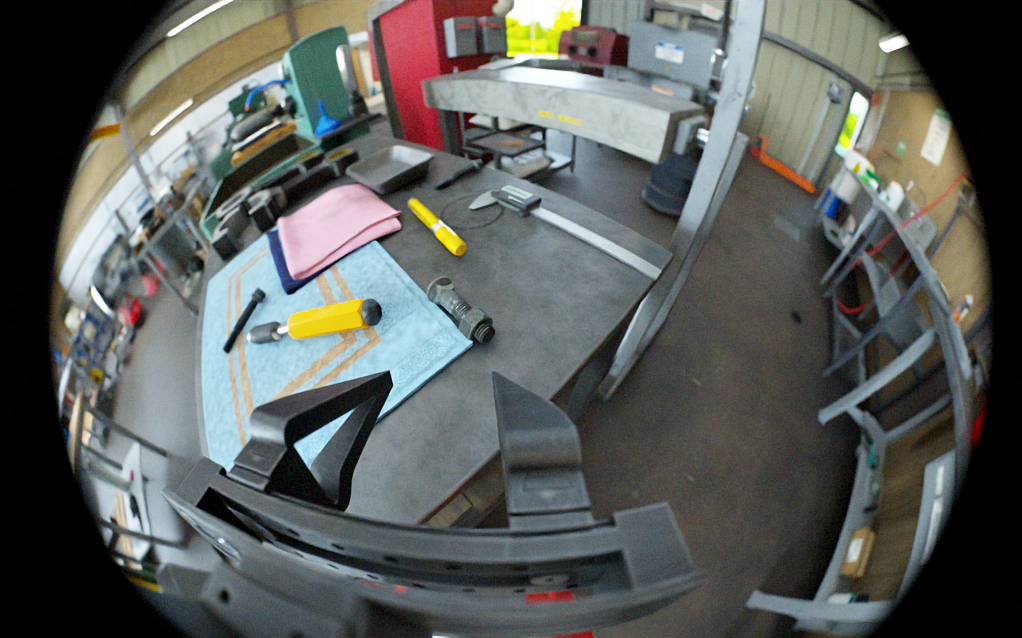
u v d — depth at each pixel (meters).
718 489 0.824
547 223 0.317
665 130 0.441
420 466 0.167
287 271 0.277
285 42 2.990
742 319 1.309
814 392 0.994
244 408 0.177
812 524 0.599
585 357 0.214
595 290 0.255
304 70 0.500
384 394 0.132
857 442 0.747
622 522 0.052
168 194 1.401
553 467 0.067
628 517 0.053
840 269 1.618
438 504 0.153
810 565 0.472
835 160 2.323
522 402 0.094
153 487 0.535
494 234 0.307
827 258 1.702
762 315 1.320
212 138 3.099
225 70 2.277
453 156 0.458
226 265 0.323
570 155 2.530
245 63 2.584
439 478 0.163
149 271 2.291
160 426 0.824
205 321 0.243
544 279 0.264
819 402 0.954
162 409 0.905
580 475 0.065
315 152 0.513
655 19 3.018
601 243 0.289
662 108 0.431
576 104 0.536
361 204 0.348
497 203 0.347
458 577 0.056
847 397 0.740
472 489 0.655
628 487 0.883
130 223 1.930
